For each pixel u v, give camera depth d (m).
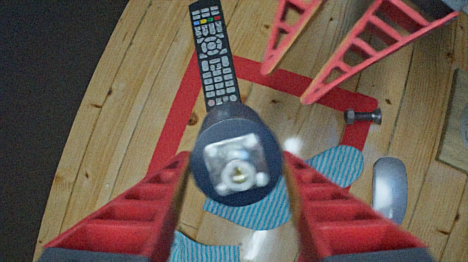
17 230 0.450
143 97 0.509
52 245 0.080
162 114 0.502
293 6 0.137
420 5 0.127
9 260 0.443
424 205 0.437
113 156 0.506
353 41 0.127
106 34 0.514
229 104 0.191
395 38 0.120
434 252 0.428
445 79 0.449
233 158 0.125
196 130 0.492
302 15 0.132
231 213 0.471
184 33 0.511
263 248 0.463
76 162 0.514
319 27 0.484
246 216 0.468
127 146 0.504
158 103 0.504
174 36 0.513
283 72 0.483
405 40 0.119
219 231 0.473
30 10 0.331
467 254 0.419
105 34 0.512
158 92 0.506
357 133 0.461
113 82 0.519
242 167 0.125
